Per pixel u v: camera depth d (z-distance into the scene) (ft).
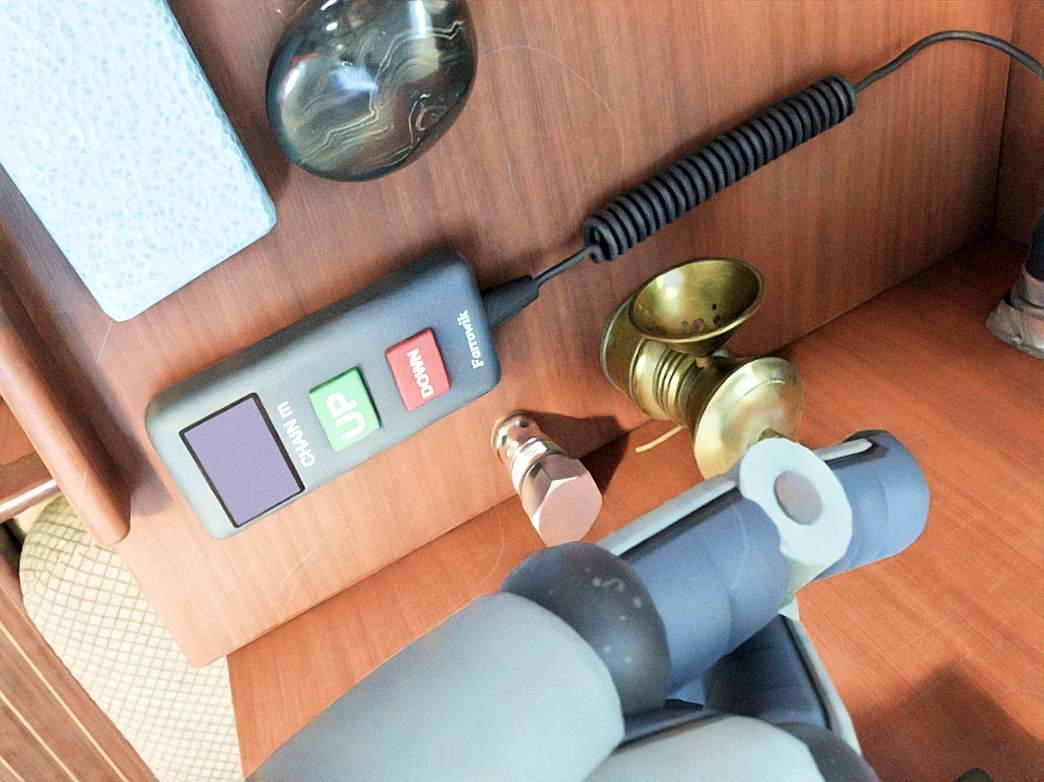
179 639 1.119
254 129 0.881
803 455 0.292
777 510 0.275
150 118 0.769
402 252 1.015
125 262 0.815
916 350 1.308
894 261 1.417
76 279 0.867
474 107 0.975
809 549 0.270
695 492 0.274
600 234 1.111
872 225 1.355
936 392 1.223
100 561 1.765
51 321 0.874
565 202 1.085
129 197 0.791
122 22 0.725
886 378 1.275
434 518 1.220
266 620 1.167
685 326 1.118
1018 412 1.149
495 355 1.051
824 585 1.013
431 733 0.183
